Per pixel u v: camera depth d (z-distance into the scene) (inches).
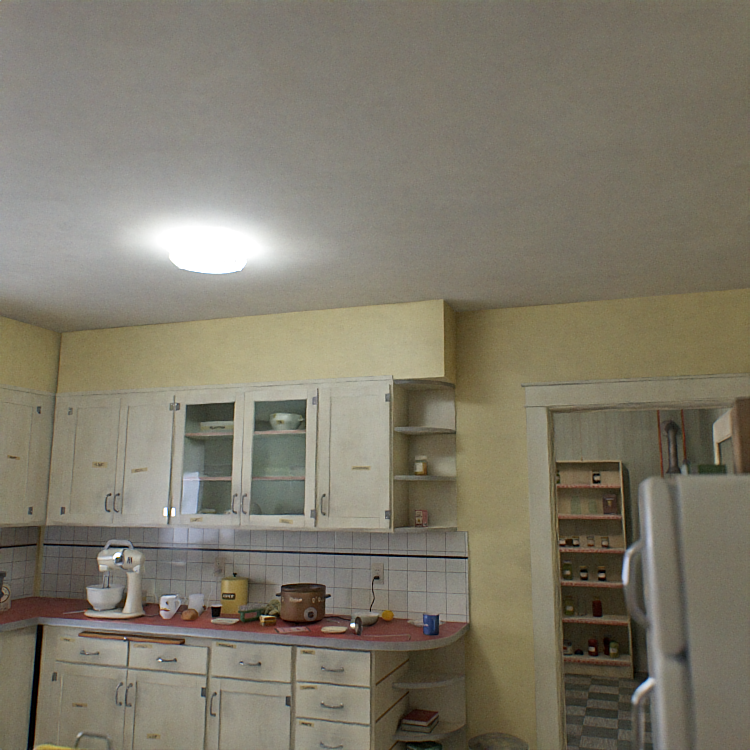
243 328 163.52
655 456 265.45
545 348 151.92
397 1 59.35
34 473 171.02
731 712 60.94
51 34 63.77
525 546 146.65
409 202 100.06
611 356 147.23
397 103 74.79
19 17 61.51
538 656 141.71
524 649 143.47
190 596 153.88
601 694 224.90
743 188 95.13
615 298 148.30
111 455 168.55
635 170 89.99
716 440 175.13
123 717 142.85
